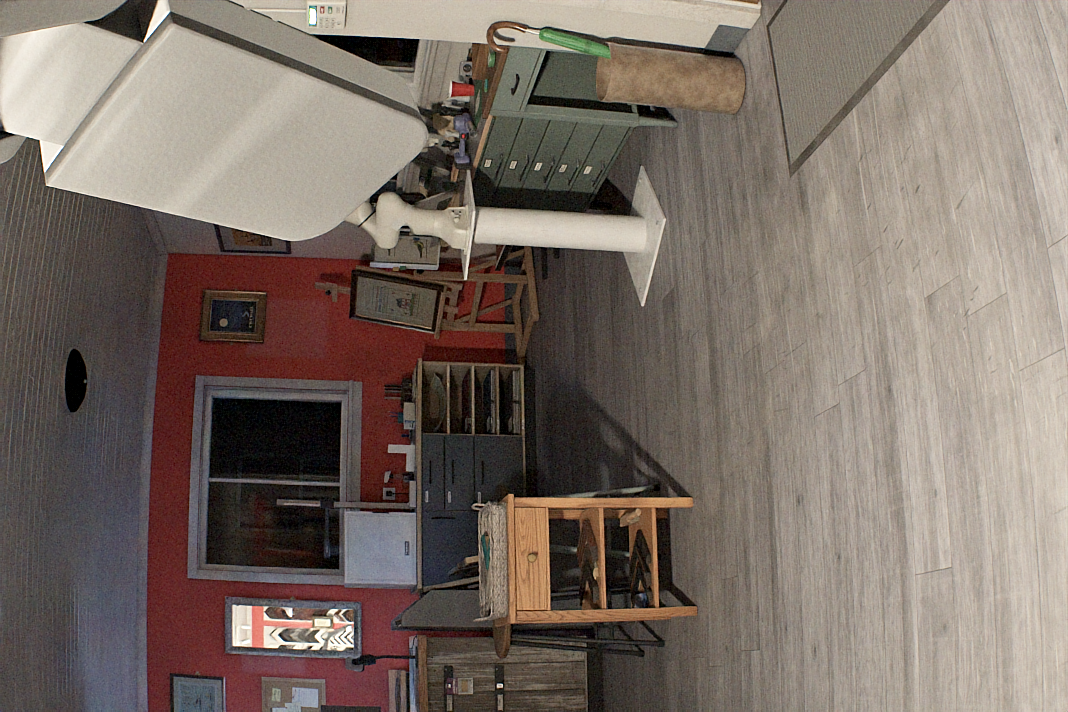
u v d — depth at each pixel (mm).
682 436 3869
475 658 4693
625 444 4644
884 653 2272
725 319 3470
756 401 3176
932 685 2040
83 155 85
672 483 3960
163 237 6914
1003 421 1876
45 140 83
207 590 6550
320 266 7383
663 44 3384
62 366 4602
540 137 4251
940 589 2059
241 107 90
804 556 2766
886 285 2384
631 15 3218
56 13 67
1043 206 1751
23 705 3709
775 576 2951
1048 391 1730
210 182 98
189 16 79
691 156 3860
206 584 6561
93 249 5158
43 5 64
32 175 3929
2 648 3516
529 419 6784
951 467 2061
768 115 3122
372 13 3169
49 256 4300
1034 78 1757
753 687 3038
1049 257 1735
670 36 3336
